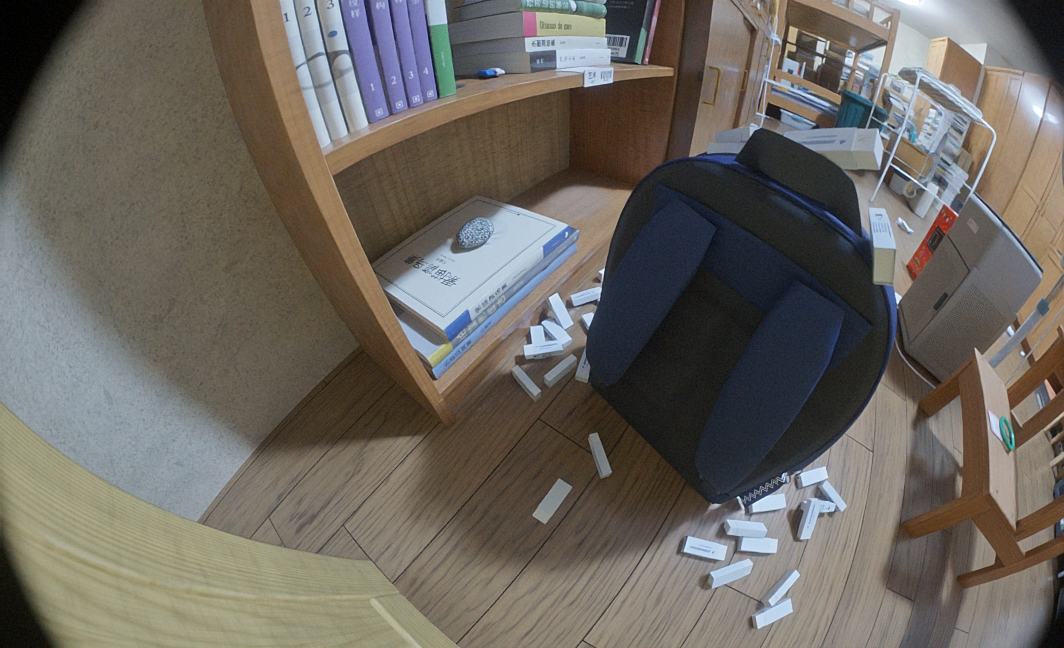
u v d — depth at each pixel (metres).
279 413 0.510
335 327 0.559
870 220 0.128
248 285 0.370
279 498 0.424
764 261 0.188
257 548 0.157
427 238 0.557
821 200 0.138
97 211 0.103
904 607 0.216
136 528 0.057
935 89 0.490
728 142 0.237
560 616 0.343
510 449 0.497
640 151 0.748
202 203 0.249
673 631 0.315
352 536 0.402
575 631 0.328
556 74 0.330
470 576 0.378
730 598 0.332
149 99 0.102
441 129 0.519
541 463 0.482
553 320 0.635
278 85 0.116
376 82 0.196
